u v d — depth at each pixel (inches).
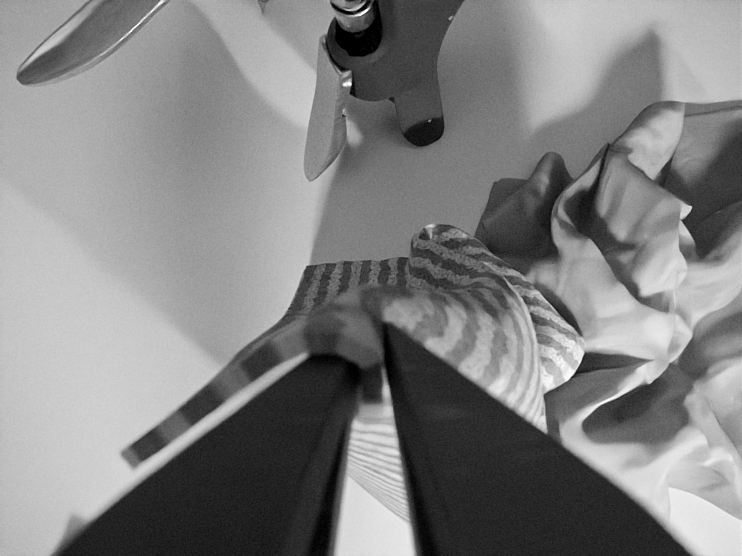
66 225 16.70
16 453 15.43
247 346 7.28
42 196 17.06
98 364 15.59
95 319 15.90
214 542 2.03
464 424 2.75
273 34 16.95
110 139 17.10
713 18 14.85
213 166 16.33
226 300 15.38
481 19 15.94
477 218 14.74
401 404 3.43
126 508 2.19
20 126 17.74
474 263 12.04
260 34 17.03
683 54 14.78
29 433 15.49
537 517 2.10
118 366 15.48
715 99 14.39
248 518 2.15
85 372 15.60
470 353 5.52
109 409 15.26
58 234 16.68
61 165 17.18
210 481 2.36
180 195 16.30
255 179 16.02
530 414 7.93
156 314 15.63
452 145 15.28
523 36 15.62
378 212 15.21
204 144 16.53
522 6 15.82
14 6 18.83
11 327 16.28
